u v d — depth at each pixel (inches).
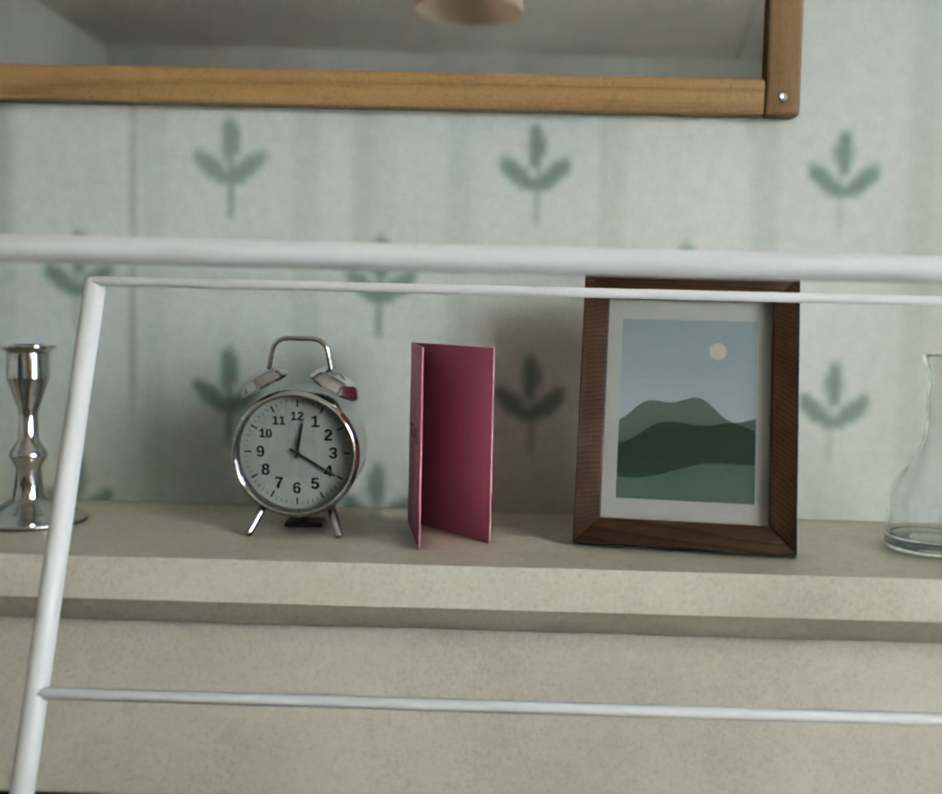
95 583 28.73
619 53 35.10
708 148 35.56
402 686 31.19
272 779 31.44
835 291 35.80
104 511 34.68
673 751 31.19
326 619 30.35
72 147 35.89
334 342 36.18
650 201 35.70
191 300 36.16
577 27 35.06
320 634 31.13
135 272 36.13
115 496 36.64
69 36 35.34
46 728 31.44
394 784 31.39
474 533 31.81
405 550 30.19
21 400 32.41
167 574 28.68
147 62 35.36
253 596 28.68
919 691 30.96
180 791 31.50
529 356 36.10
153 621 31.19
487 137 35.65
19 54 35.41
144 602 29.74
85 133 35.86
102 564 28.69
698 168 35.61
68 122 35.84
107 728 31.42
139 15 35.26
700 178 35.63
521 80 34.82
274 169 35.83
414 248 9.11
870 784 31.16
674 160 35.60
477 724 31.23
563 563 29.10
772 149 35.53
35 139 35.89
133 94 35.04
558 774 31.29
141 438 36.50
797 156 35.53
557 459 36.32
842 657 30.93
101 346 36.31
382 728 31.28
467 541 31.54
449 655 31.11
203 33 35.27
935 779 31.12
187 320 36.21
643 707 23.08
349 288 25.78
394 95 34.91
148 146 35.85
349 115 35.68
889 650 30.90
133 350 36.30
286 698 23.18
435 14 35.11
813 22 35.24
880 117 35.41
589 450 31.61
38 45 35.38
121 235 36.06
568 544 31.47
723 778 31.22
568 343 36.06
